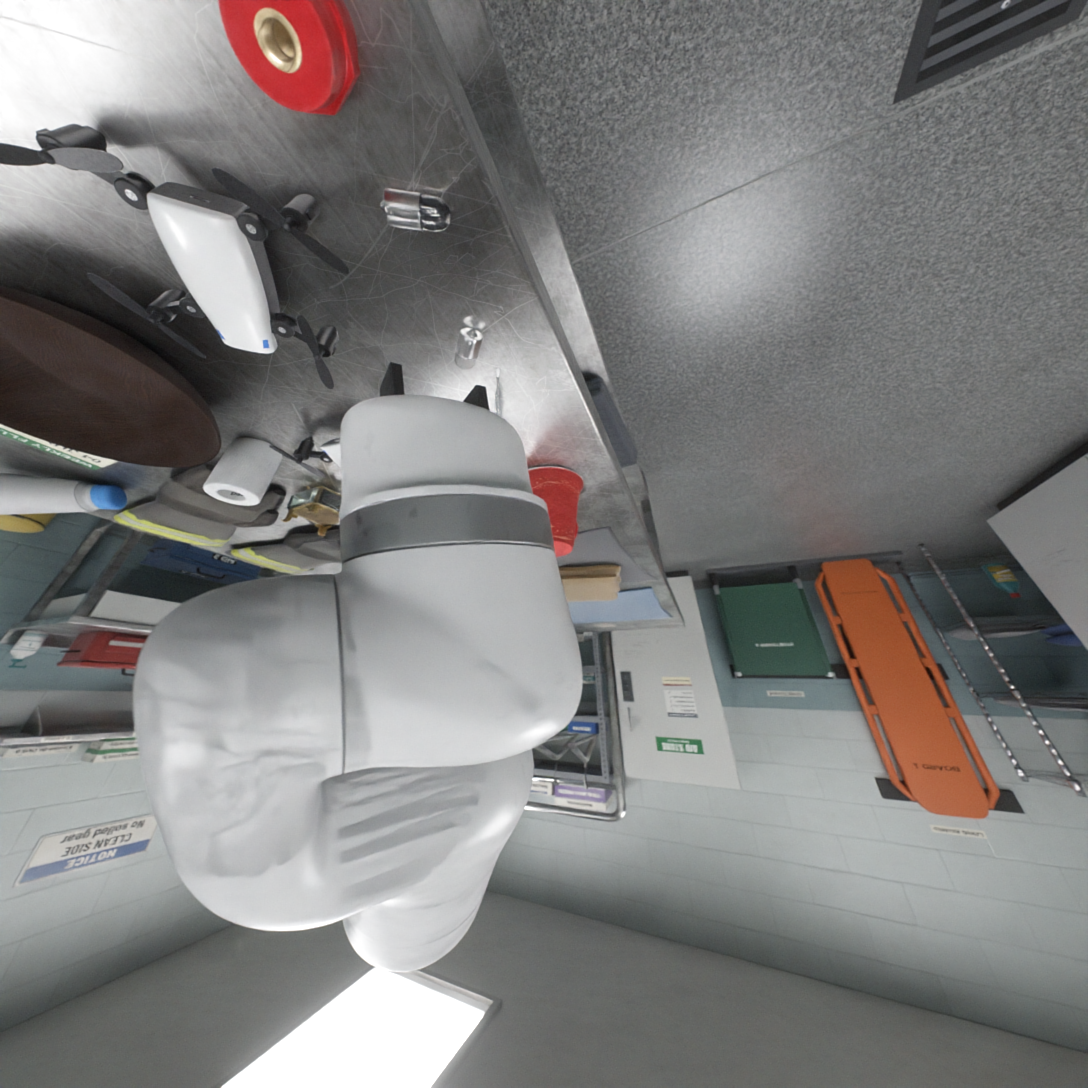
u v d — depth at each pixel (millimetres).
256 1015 1567
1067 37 547
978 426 1308
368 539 112
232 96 153
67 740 1603
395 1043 1454
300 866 105
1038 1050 1510
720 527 2129
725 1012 1650
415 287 224
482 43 469
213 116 159
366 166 172
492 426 140
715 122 637
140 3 133
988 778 1906
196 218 166
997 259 820
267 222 174
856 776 2155
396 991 1706
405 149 167
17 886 1556
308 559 649
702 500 1846
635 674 2580
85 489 433
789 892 2040
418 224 183
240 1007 1604
